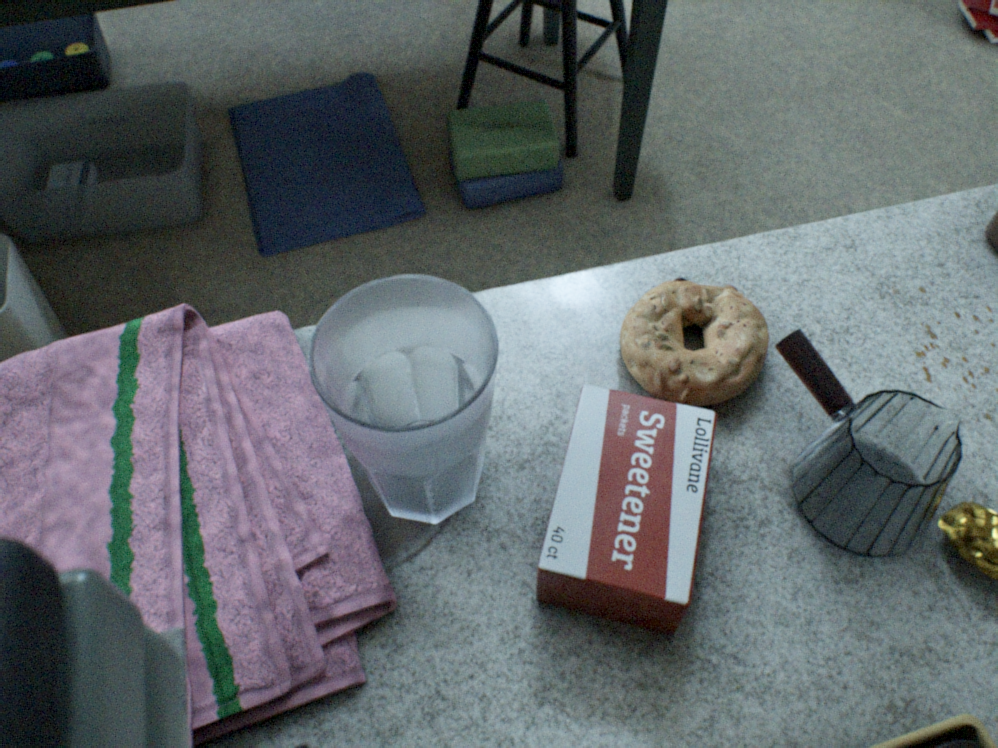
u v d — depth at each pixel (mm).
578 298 559
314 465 475
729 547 460
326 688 412
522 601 444
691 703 414
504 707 414
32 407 477
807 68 2130
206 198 1887
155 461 459
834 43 2187
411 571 454
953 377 521
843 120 2017
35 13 1225
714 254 580
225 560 431
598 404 454
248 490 457
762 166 1930
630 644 430
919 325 544
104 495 448
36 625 158
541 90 2090
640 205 1863
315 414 496
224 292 1733
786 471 486
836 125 2007
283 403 497
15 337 1382
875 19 2245
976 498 474
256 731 408
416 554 459
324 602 429
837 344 536
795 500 475
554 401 514
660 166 1933
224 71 2143
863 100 2058
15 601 156
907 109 2038
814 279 567
